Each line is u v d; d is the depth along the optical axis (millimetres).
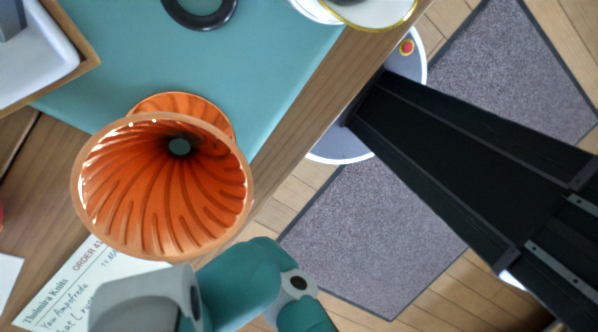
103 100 275
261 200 347
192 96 284
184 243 256
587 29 1379
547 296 428
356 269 1682
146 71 272
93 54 228
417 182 696
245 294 74
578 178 447
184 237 259
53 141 281
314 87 308
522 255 472
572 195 446
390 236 1635
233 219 252
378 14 184
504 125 577
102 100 275
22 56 232
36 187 294
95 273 340
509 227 499
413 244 1690
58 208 306
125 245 239
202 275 79
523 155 526
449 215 597
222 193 262
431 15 1219
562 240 439
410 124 790
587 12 1345
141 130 225
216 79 286
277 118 312
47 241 317
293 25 281
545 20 1322
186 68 278
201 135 241
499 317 2136
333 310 1783
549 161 490
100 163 223
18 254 317
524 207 492
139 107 279
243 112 303
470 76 1353
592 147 1671
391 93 910
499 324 2170
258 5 269
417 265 1763
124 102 279
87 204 222
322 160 1105
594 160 439
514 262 478
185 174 293
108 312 51
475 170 589
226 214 257
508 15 1275
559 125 1559
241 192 246
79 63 229
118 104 279
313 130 326
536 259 455
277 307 100
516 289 2046
